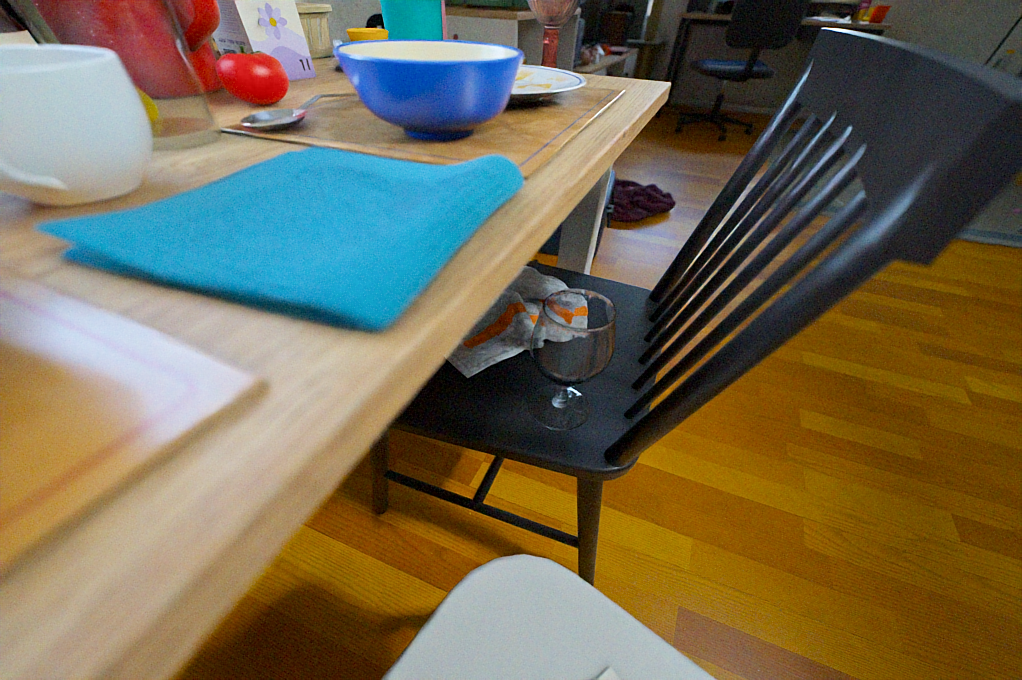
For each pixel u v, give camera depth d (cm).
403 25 54.2
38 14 70.0
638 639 30.7
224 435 11.4
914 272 158.2
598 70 237.2
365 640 64.4
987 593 72.6
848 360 118.3
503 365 52.3
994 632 68.1
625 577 72.6
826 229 25.1
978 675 63.7
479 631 30.7
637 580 72.3
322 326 15.1
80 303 15.1
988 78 16.0
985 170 14.0
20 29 47.3
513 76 29.5
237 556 9.9
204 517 9.7
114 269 17.1
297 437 11.5
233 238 18.0
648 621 67.6
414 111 28.1
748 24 241.0
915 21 293.1
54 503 9.4
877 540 79.1
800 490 86.5
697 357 36.1
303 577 70.8
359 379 13.2
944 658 65.2
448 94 27.1
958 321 134.7
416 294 15.6
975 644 66.8
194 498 10.0
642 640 30.7
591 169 30.5
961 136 14.8
